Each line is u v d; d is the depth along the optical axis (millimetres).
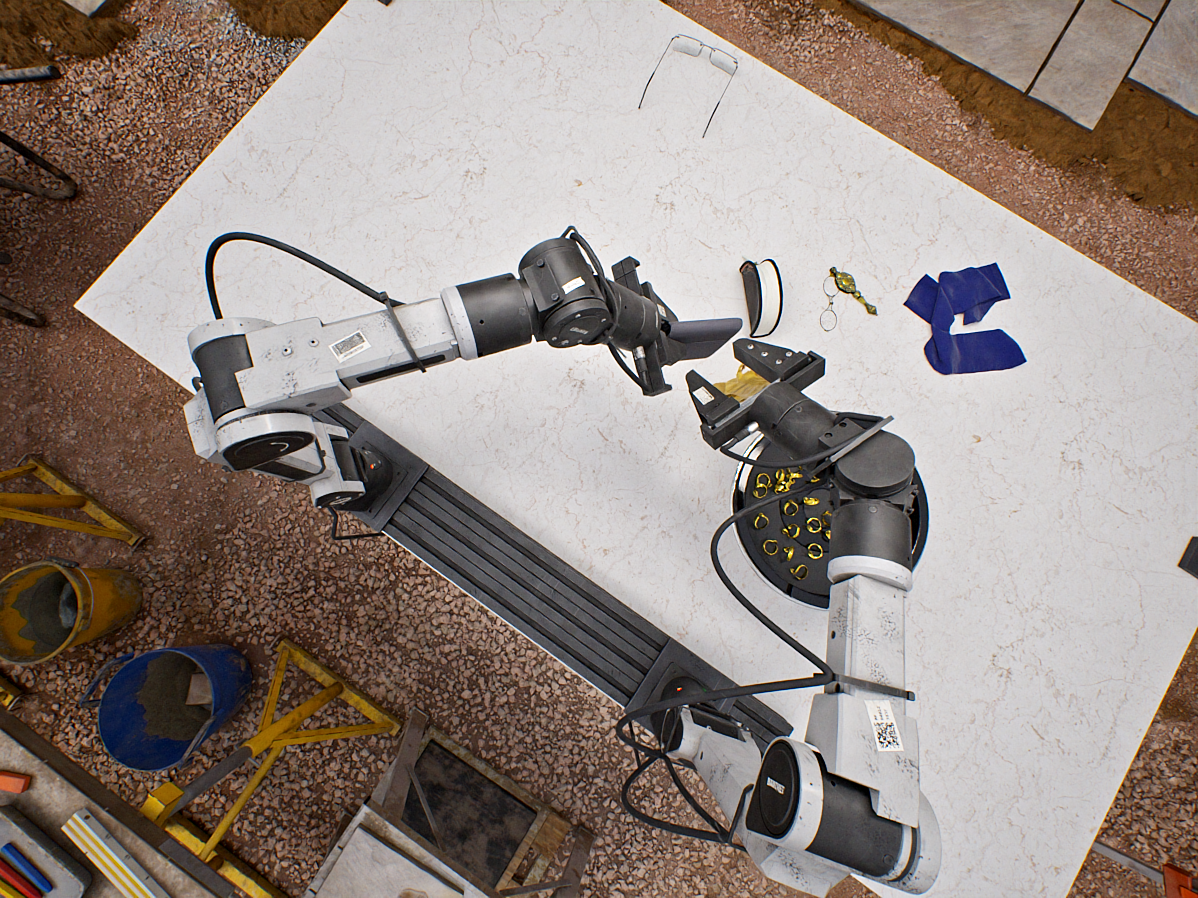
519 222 858
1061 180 1901
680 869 1544
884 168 880
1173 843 1575
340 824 1497
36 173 1865
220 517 1688
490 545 739
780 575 648
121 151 1888
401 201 861
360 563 1676
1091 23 1941
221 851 1522
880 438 402
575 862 1377
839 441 415
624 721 410
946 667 759
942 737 744
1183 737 1614
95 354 1766
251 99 1915
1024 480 802
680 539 783
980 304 838
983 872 718
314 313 830
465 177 869
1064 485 801
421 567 1671
